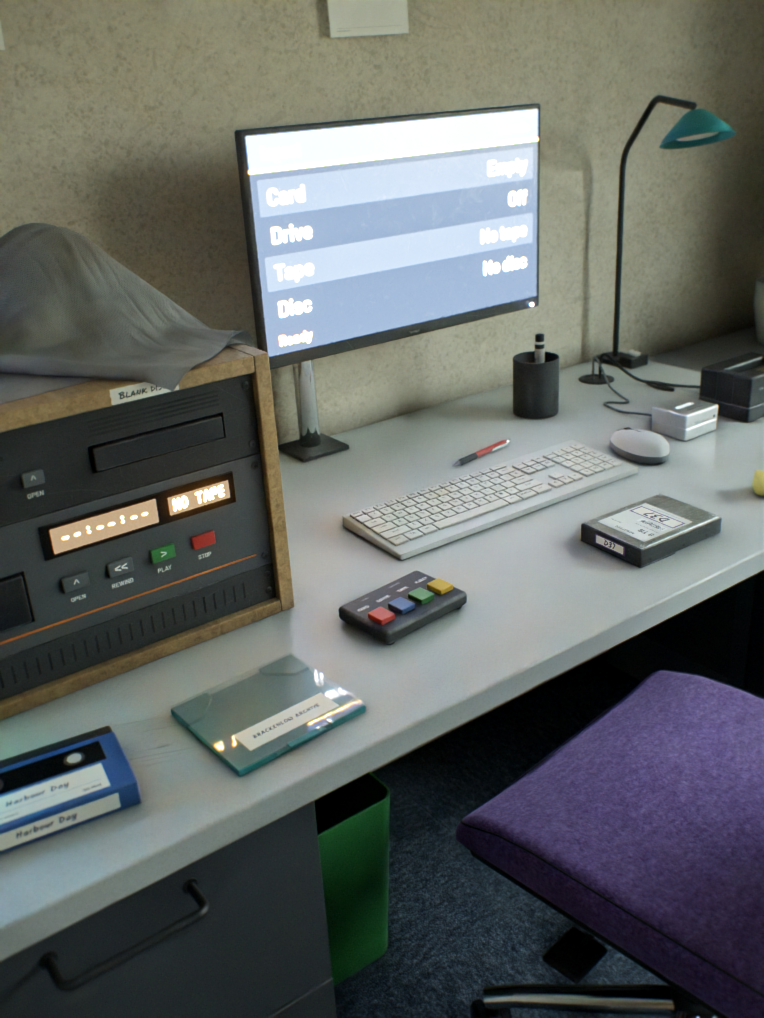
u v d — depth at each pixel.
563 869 1.109
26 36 1.246
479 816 1.215
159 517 1.012
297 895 0.959
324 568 1.230
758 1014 0.949
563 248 1.905
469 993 1.511
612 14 1.805
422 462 1.547
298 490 1.470
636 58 1.872
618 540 1.202
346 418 1.718
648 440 1.477
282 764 0.882
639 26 1.852
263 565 1.111
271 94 1.461
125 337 1.058
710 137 1.576
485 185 1.542
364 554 1.260
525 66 1.722
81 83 1.300
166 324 1.092
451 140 1.479
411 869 1.754
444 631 1.075
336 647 1.058
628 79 1.875
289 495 1.454
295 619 1.118
